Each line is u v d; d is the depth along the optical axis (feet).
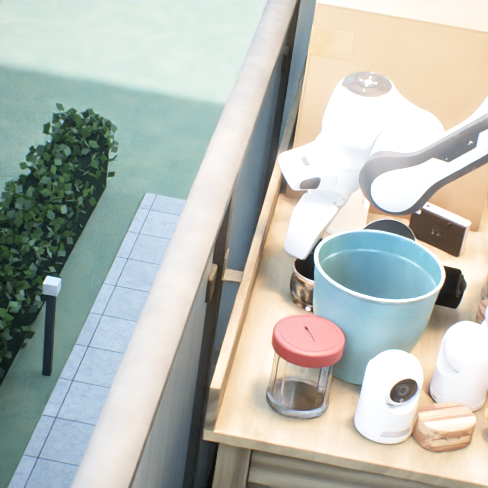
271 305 6.297
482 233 7.200
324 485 5.600
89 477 3.919
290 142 7.506
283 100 8.994
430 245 7.008
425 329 6.288
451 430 5.436
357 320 5.544
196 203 5.471
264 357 5.916
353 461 5.383
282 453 5.419
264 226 6.495
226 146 5.972
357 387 5.808
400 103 5.876
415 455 5.445
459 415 5.525
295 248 6.196
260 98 6.531
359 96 5.803
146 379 4.374
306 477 5.593
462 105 6.832
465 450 5.517
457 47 6.673
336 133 5.943
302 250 6.185
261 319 6.181
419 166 5.624
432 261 5.815
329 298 5.586
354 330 5.579
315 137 7.057
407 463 5.393
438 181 5.647
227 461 5.572
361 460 5.376
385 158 5.676
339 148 5.990
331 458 5.393
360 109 5.826
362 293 6.071
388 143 5.783
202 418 6.794
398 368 5.346
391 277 6.016
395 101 5.860
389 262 5.990
